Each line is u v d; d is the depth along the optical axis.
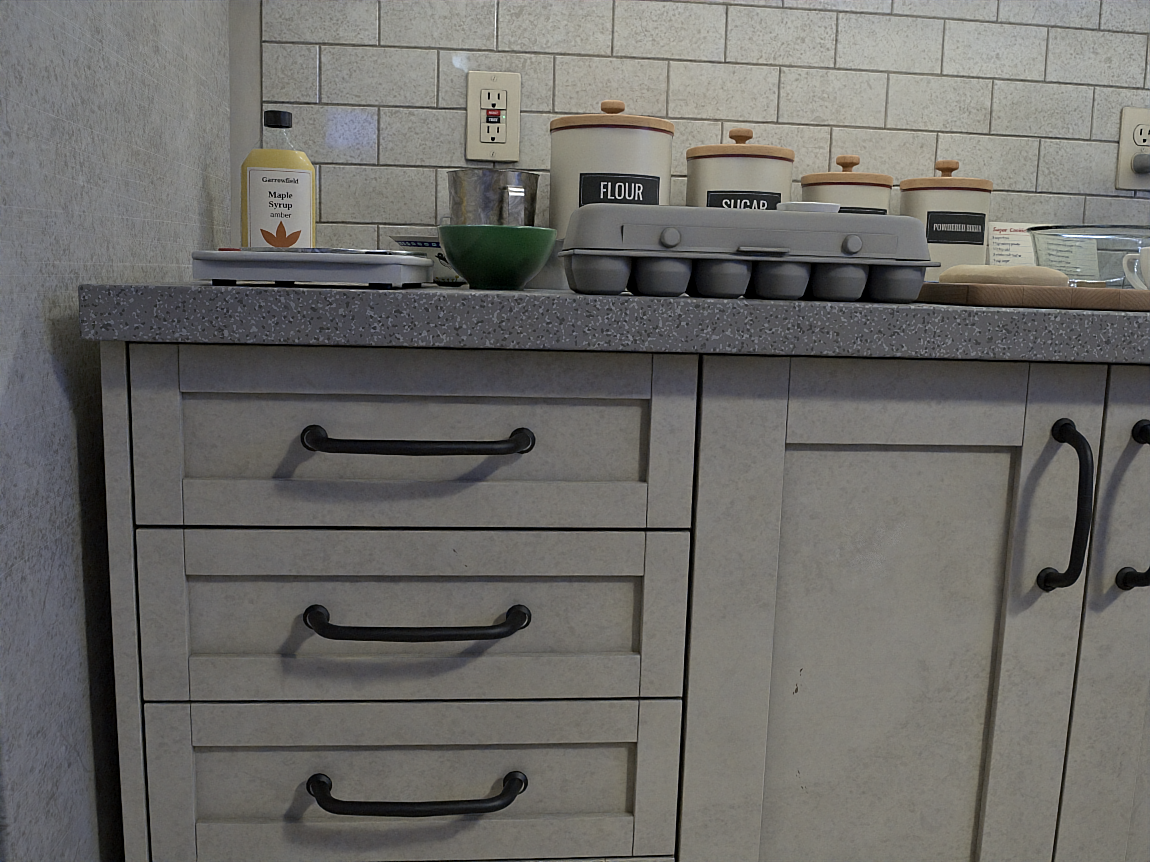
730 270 0.781
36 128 0.700
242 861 0.821
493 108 1.319
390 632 0.758
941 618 0.854
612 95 1.337
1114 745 0.879
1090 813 0.887
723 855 0.860
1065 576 0.815
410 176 1.329
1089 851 0.893
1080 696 0.869
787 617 0.841
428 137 1.324
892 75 1.367
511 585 0.815
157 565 0.779
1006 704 0.863
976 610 0.856
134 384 0.757
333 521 0.787
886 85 1.369
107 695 0.857
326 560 0.791
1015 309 0.771
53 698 0.744
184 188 1.065
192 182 1.095
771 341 0.756
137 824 0.808
